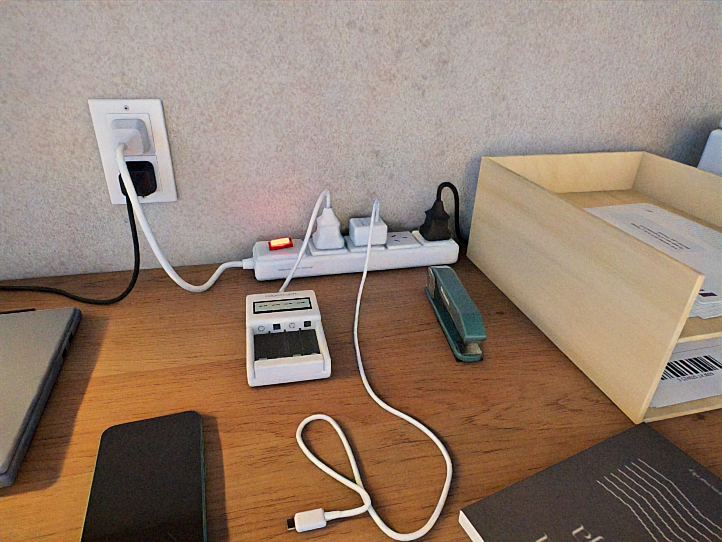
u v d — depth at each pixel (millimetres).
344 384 429
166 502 310
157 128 533
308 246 612
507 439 378
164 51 505
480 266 636
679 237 524
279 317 468
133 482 322
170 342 475
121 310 523
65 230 567
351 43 547
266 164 589
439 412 402
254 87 544
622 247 393
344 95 573
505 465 356
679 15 632
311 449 363
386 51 561
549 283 493
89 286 566
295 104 564
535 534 295
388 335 498
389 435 378
